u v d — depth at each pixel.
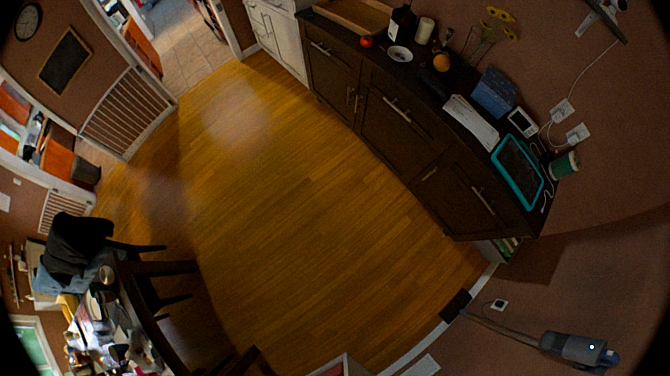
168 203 1.341
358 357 1.006
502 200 0.604
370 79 0.837
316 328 1.084
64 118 0.586
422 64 0.728
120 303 0.427
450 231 1.102
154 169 1.440
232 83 1.723
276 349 1.019
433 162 0.858
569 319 0.300
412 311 1.111
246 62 1.817
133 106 1.222
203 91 1.710
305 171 1.428
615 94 0.199
